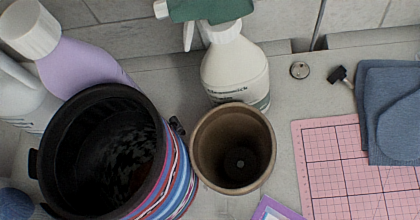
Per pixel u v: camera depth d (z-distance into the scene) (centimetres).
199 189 48.2
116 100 36.5
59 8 46.8
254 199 46.1
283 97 51.0
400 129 42.6
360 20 50.0
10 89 42.9
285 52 53.8
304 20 50.1
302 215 44.2
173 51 57.7
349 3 46.5
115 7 46.9
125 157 48.8
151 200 31.8
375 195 42.9
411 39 50.2
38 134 53.4
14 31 29.8
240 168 47.5
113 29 51.7
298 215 43.4
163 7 28.9
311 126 48.1
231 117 43.3
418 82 43.6
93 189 40.9
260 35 53.5
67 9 47.0
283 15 48.9
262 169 41.0
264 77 40.3
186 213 47.3
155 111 31.7
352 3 46.5
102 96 35.7
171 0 28.5
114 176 47.2
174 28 51.7
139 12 48.0
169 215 39.7
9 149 56.6
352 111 48.0
